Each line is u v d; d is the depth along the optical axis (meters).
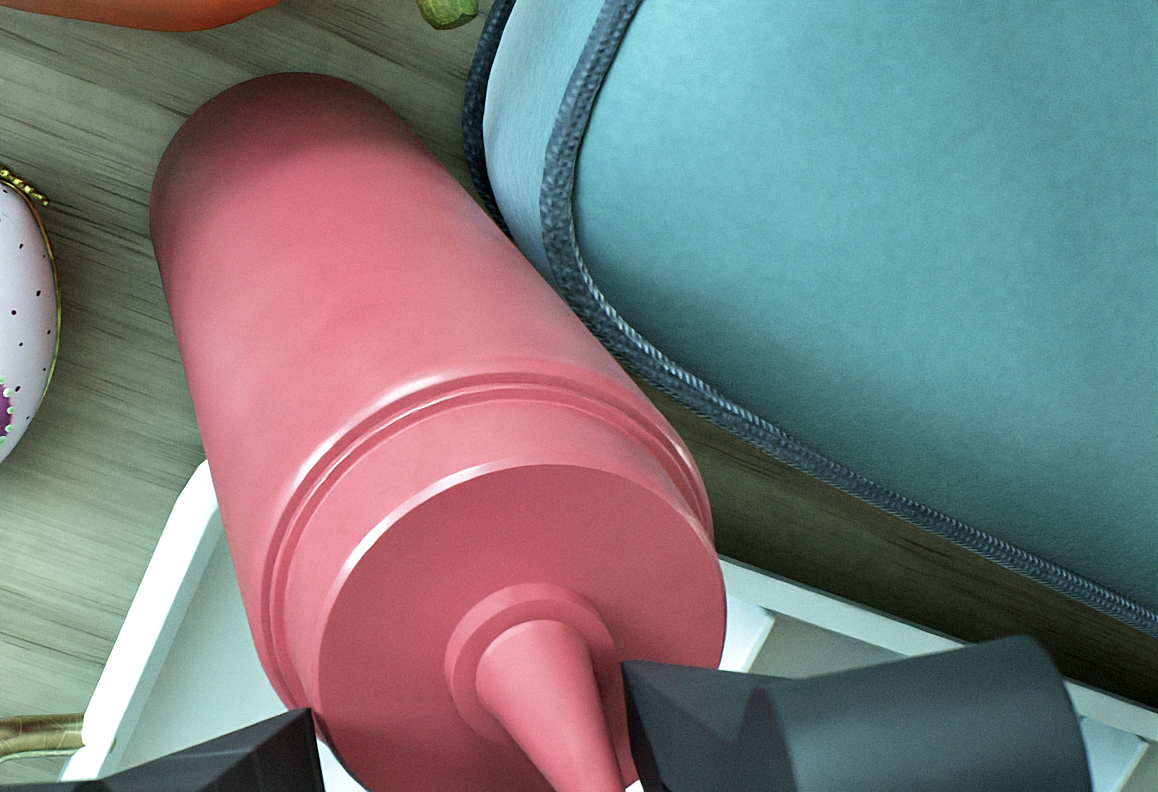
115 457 0.363
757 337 0.292
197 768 0.163
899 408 0.297
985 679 0.115
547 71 0.291
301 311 0.227
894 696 0.115
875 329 0.290
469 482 0.183
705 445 0.378
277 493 0.199
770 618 0.365
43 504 0.365
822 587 0.395
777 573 0.392
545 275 0.310
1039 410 0.299
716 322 0.291
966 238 0.285
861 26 0.269
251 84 0.331
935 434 0.300
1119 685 0.418
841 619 0.363
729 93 0.272
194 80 0.336
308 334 0.220
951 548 0.396
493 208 0.339
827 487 0.385
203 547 0.368
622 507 0.186
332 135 0.289
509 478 0.183
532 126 0.294
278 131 0.297
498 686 0.182
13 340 0.321
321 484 0.195
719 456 0.379
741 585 0.357
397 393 0.195
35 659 0.378
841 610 0.362
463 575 0.186
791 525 0.388
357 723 0.192
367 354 0.205
